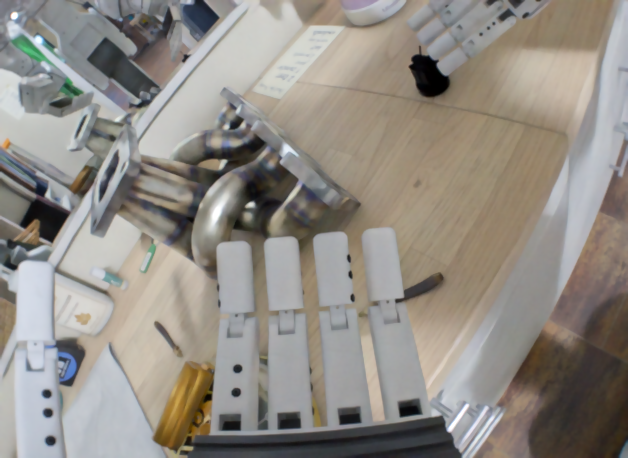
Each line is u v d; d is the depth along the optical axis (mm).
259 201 386
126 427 387
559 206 444
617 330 808
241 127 435
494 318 401
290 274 141
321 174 349
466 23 289
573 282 945
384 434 90
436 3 307
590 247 956
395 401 111
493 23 270
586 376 806
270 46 620
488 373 532
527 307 544
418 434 88
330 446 88
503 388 783
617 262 886
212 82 579
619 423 690
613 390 742
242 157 447
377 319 135
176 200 362
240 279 141
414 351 124
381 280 140
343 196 303
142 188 342
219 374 122
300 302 140
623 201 944
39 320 100
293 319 139
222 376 121
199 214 339
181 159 441
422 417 98
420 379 116
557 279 692
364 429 92
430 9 311
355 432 91
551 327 927
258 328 144
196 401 282
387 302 144
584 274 935
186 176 401
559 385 839
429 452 81
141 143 540
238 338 133
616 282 865
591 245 957
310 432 93
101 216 312
